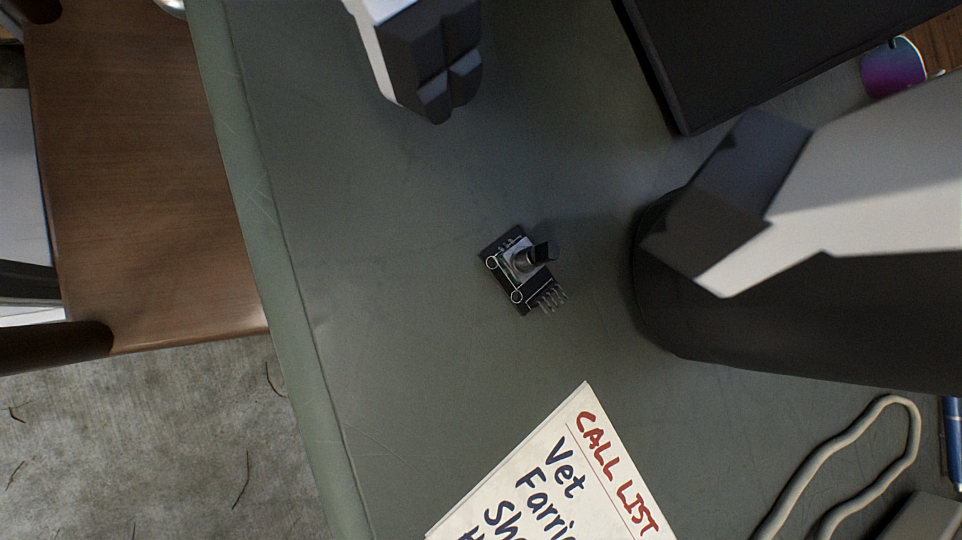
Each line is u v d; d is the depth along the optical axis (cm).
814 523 17.6
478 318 10.2
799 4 9.7
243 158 8.3
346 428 8.5
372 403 8.8
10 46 56.3
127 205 28.5
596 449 11.6
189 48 31.1
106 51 28.4
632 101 13.9
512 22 11.6
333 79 9.0
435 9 5.3
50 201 26.3
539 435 10.7
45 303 33.4
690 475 13.7
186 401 64.1
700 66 12.6
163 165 29.7
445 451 9.5
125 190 28.5
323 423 8.5
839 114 23.1
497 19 11.4
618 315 12.6
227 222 31.6
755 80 11.5
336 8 9.1
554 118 12.1
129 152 28.7
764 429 16.1
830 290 6.8
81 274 26.8
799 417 17.6
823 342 7.4
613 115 13.3
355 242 8.9
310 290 8.4
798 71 10.5
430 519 9.2
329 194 8.7
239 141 8.3
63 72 27.1
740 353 9.5
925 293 5.6
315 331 8.4
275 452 69.6
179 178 30.2
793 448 17.2
